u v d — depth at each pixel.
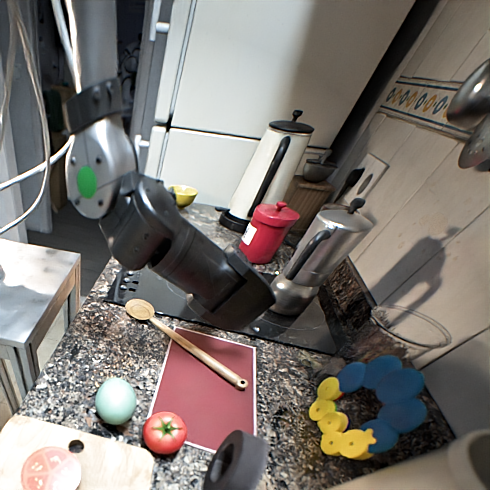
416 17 0.644
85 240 2.784
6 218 1.759
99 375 0.416
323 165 0.731
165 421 0.315
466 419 0.317
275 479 0.331
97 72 0.222
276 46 0.661
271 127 0.654
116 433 0.355
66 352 0.442
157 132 0.844
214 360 0.429
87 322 0.494
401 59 0.653
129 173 0.262
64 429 0.335
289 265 0.495
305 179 0.766
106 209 0.283
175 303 0.539
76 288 0.638
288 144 0.615
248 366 0.446
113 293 0.546
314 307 0.564
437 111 0.492
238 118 0.771
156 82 1.796
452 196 0.416
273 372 0.445
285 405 0.404
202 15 0.659
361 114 0.758
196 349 0.444
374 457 0.359
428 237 0.436
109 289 0.554
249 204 0.749
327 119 0.725
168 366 0.434
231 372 0.414
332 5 0.600
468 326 0.344
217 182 0.895
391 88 0.648
